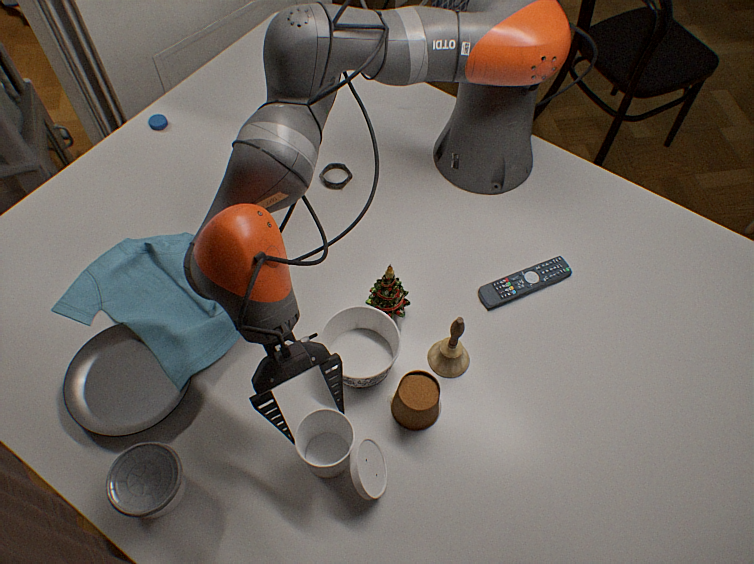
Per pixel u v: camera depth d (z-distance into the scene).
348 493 1.048
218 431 1.100
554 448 1.101
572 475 1.076
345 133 1.512
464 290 1.276
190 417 1.112
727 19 3.323
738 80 3.051
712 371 1.192
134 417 1.106
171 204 1.376
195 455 1.075
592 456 1.095
